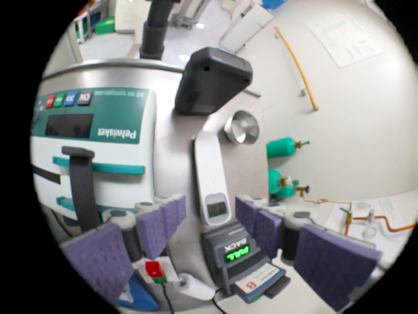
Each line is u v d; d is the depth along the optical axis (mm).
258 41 1228
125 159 78
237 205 94
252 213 62
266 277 116
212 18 1627
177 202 75
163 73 165
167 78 169
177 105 144
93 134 58
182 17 939
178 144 168
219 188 151
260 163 257
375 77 253
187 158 172
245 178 227
